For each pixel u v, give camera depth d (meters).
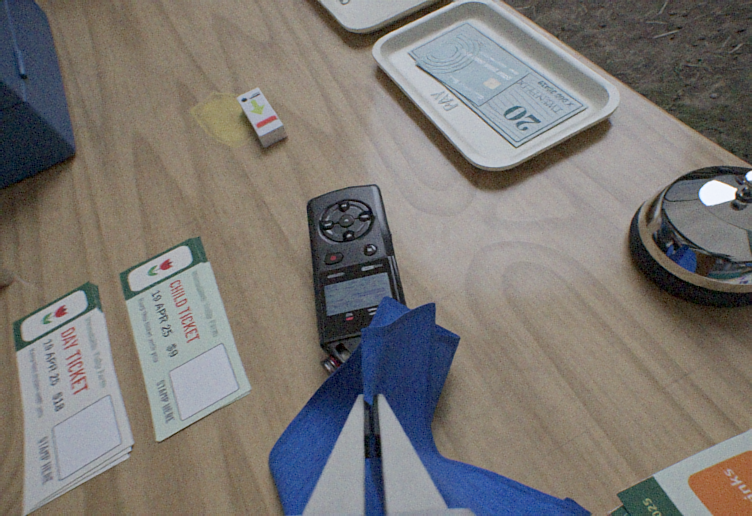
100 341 0.318
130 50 0.521
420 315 0.214
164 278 0.338
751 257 0.231
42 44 0.505
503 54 0.397
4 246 0.388
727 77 1.524
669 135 0.326
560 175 0.325
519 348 0.265
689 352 0.248
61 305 0.341
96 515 0.259
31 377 0.313
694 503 0.208
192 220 0.366
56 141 0.415
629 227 0.294
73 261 0.365
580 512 0.213
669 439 0.229
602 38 1.735
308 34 0.475
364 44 0.448
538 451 0.236
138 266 0.349
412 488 0.117
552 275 0.286
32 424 0.294
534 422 0.244
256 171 0.383
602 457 0.230
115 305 0.335
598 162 0.325
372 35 0.454
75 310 0.336
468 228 0.315
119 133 0.443
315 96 0.420
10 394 0.311
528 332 0.269
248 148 0.399
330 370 0.256
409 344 0.207
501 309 0.280
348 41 0.456
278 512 0.243
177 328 0.313
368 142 0.377
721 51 1.588
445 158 0.353
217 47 0.492
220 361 0.294
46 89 0.442
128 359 0.309
